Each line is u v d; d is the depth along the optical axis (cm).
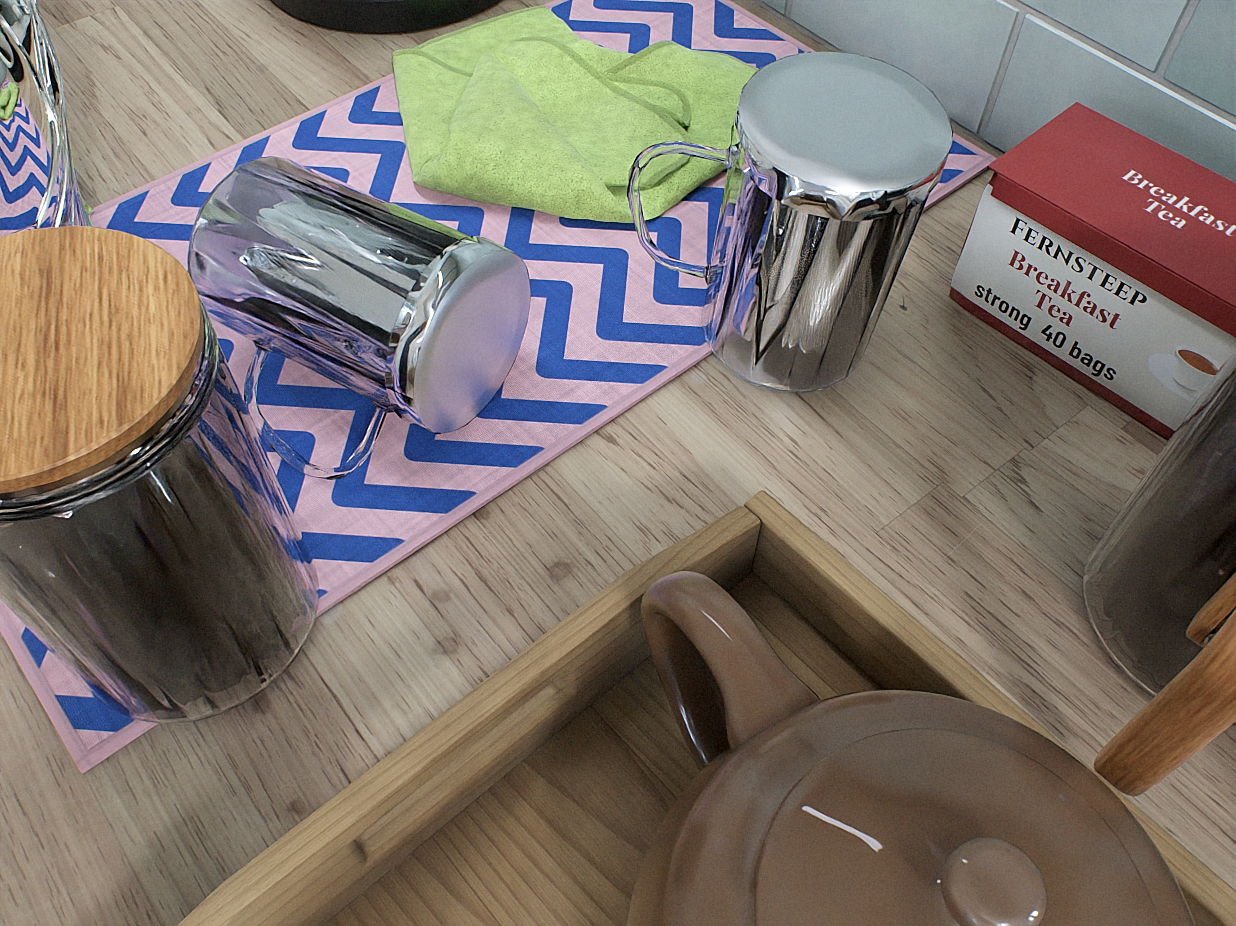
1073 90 52.0
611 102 57.4
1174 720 29.8
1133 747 31.9
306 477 44.2
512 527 43.1
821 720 26.0
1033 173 44.5
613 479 44.6
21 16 47.0
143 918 34.1
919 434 46.1
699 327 49.4
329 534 42.5
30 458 25.5
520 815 35.2
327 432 45.6
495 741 34.7
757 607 40.0
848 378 48.0
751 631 28.0
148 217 53.9
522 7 66.4
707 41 63.6
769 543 38.6
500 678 32.5
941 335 49.7
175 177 55.8
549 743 36.7
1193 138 48.4
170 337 27.9
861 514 43.6
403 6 63.0
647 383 47.4
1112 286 43.6
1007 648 40.0
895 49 59.6
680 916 23.6
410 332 39.4
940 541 42.8
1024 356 48.9
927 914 21.1
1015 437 46.0
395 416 46.2
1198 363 42.6
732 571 39.2
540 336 49.1
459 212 54.2
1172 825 36.0
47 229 30.4
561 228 53.5
